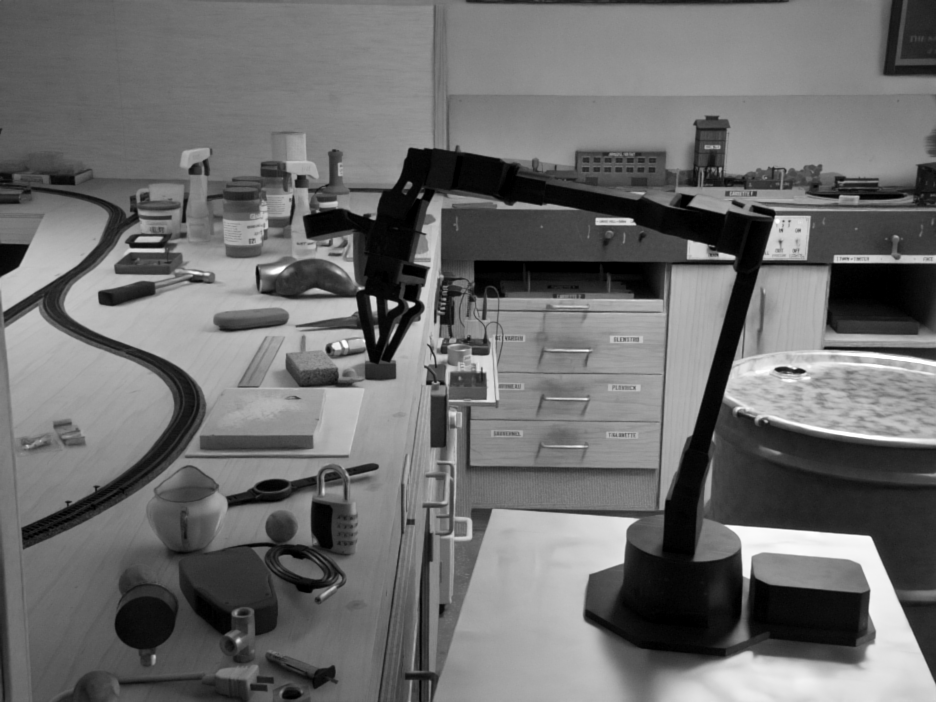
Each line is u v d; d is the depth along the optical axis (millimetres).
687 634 1296
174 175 4245
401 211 1309
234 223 2919
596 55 4154
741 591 1332
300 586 1219
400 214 1309
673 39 4140
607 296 3812
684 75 4170
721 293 3743
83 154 4229
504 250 3696
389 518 1446
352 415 1798
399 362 2088
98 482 1553
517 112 4194
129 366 2050
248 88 4167
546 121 4201
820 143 4218
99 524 1428
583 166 4220
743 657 1272
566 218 3669
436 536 2881
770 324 3768
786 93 4185
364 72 4151
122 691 1087
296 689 1060
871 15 4120
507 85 4181
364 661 1133
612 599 1368
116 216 3456
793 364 2871
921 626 2403
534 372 3813
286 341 2213
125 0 4097
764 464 2449
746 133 4210
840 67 4163
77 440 1689
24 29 4126
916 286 4058
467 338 3261
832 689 1219
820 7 4114
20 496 1510
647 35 4137
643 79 4174
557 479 3924
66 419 1726
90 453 1652
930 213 3662
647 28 4131
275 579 1292
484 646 1283
